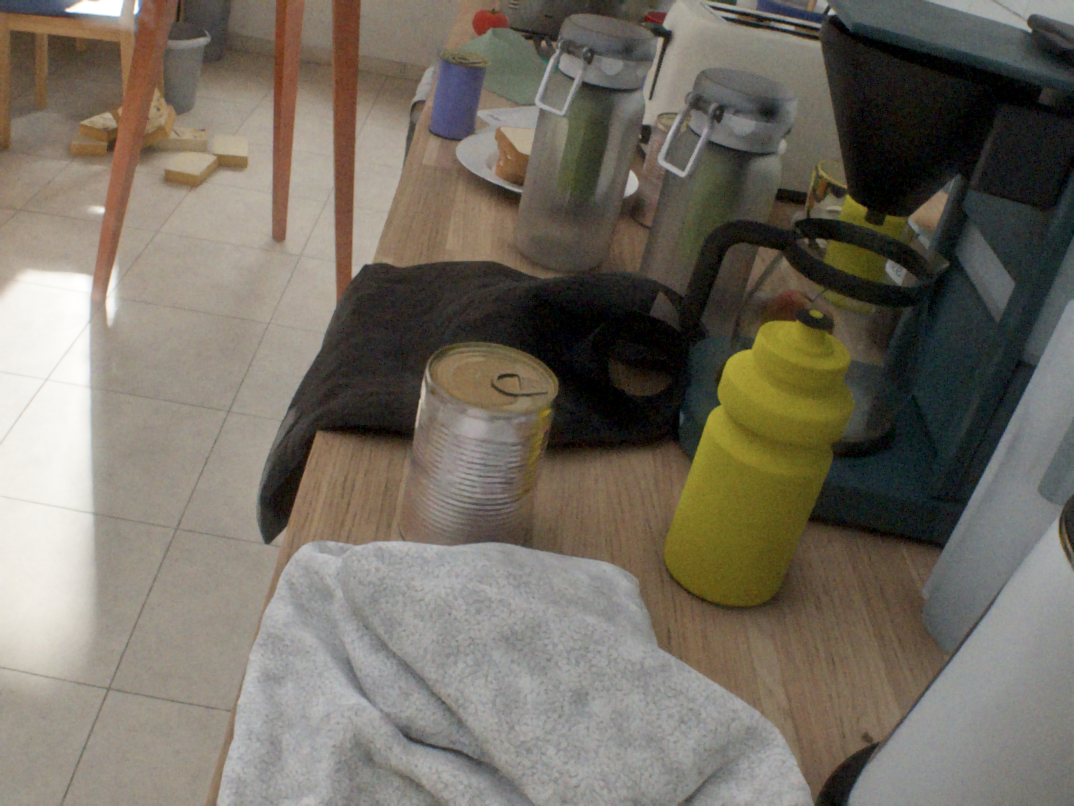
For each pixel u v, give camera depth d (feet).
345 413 2.347
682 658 1.962
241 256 9.513
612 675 1.606
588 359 2.514
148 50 7.416
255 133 12.155
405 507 2.074
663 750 1.570
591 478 2.392
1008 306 2.124
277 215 9.697
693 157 2.676
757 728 1.627
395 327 2.772
